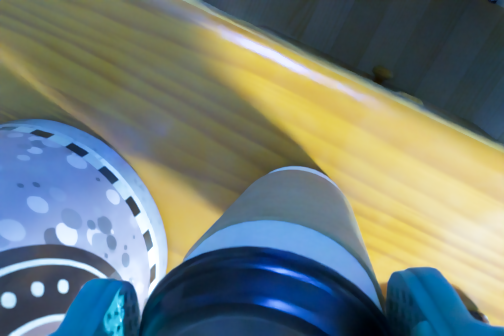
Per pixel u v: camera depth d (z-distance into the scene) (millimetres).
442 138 171
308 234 110
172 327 93
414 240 186
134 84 191
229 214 130
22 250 134
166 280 103
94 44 189
